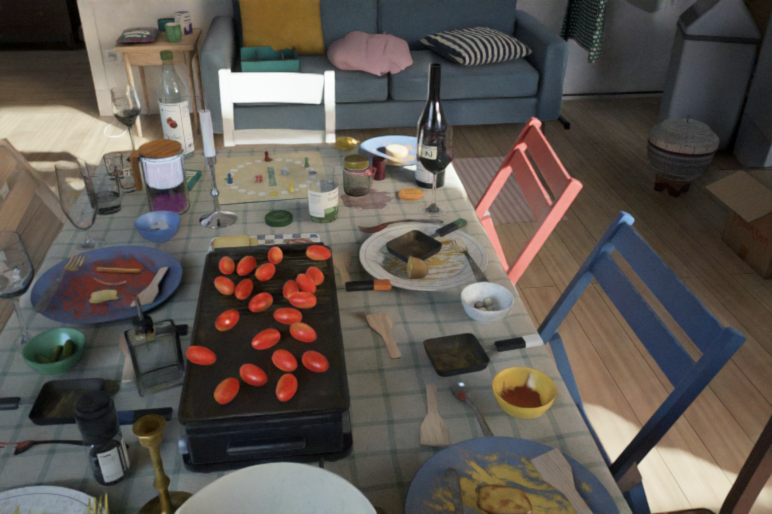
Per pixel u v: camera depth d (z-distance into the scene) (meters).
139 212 1.615
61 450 0.989
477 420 1.048
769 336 2.475
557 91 3.776
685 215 3.268
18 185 1.769
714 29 3.635
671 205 3.356
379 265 1.391
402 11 3.965
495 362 1.162
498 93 3.737
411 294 1.335
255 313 1.116
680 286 1.264
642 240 1.399
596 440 1.618
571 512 0.895
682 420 2.112
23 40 5.871
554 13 4.414
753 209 2.688
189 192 1.709
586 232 3.118
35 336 1.140
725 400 2.189
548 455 0.957
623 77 4.690
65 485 0.936
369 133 4.136
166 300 1.310
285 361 0.981
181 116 1.810
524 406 1.056
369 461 0.977
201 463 0.926
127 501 0.914
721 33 3.637
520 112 3.831
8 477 0.946
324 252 1.240
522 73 3.711
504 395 1.072
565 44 3.663
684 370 1.192
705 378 1.155
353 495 0.809
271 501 0.845
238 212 1.620
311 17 3.807
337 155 1.916
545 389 1.067
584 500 0.906
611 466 1.260
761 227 2.791
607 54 4.595
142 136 4.062
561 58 3.684
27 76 5.047
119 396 1.085
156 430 0.805
